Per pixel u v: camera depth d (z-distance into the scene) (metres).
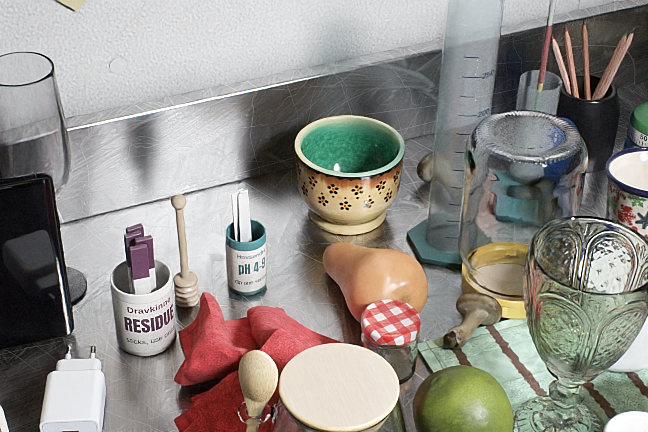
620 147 1.193
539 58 1.210
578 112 1.127
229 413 0.852
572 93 1.138
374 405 0.745
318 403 0.745
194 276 0.976
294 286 1.008
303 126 1.128
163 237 1.060
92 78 1.031
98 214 1.086
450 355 0.937
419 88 1.163
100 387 0.872
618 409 0.893
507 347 0.946
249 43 1.080
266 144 1.121
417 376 0.923
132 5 1.007
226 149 1.104
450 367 0.839
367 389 0.756
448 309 0.988
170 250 1.045
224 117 1.083
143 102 1.056
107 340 0.950
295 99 1.106
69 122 1.027
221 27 1.058
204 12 1.041
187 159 1.092
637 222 0.962
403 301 0.932
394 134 1.066
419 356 0.942
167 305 0.917
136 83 1.053
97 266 1.025
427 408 0.816
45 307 0.927
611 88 1.146
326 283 1.012
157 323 0.918
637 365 0.914
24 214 0.872
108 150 1.049
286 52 1.103
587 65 1.128
